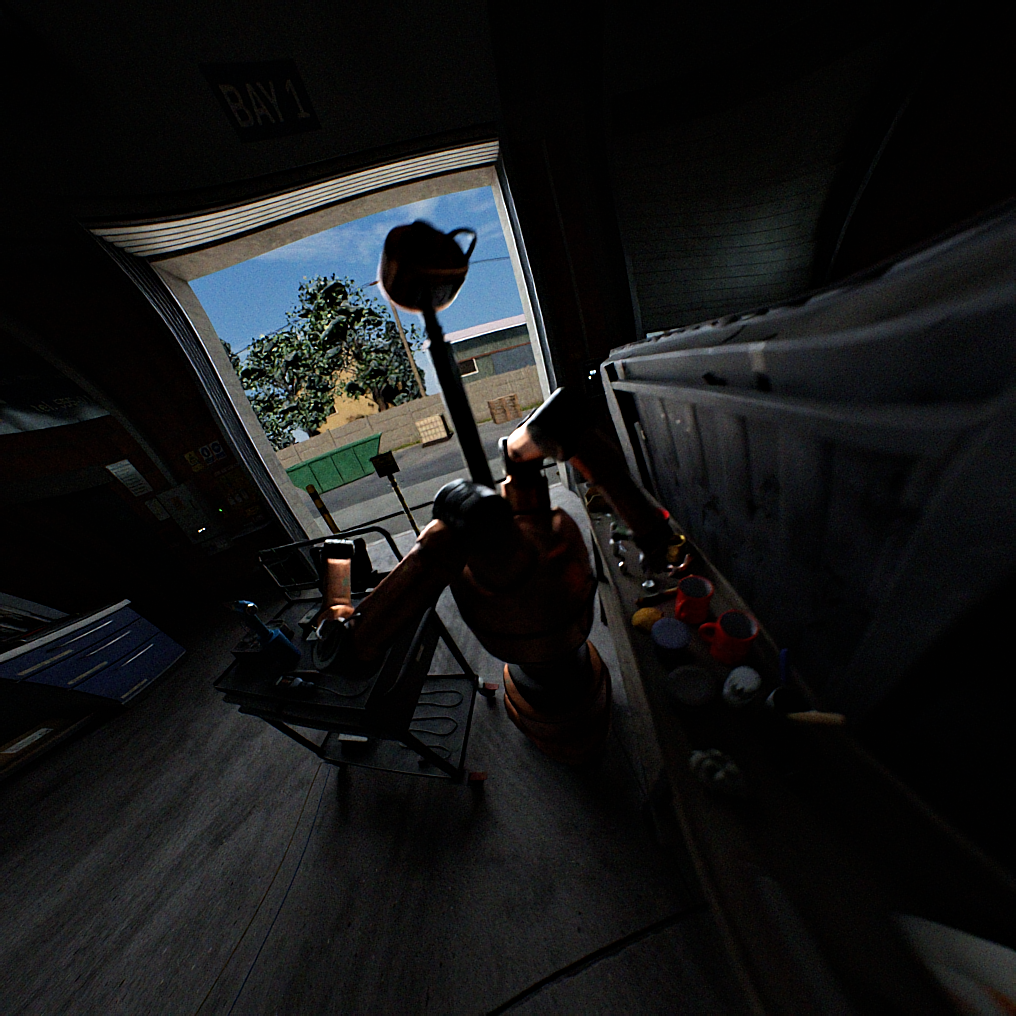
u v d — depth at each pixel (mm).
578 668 842
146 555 2975
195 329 2047
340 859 817
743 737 366
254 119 1483
